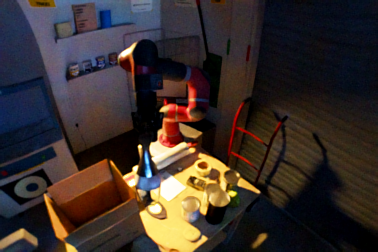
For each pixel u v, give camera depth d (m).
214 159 1.402
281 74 1.481
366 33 0.942
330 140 1.308
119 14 2.086
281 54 1.420
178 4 2.102
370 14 0.923
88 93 2.343
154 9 2.340
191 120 1.370
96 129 2.668
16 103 1.723
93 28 1.790
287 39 1.320
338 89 1.147
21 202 1.640
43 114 1.984
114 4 1.977
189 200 0.998
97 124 2.643
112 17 2.051
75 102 2.272
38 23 1.585
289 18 1.233
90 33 1.766
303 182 1.630
